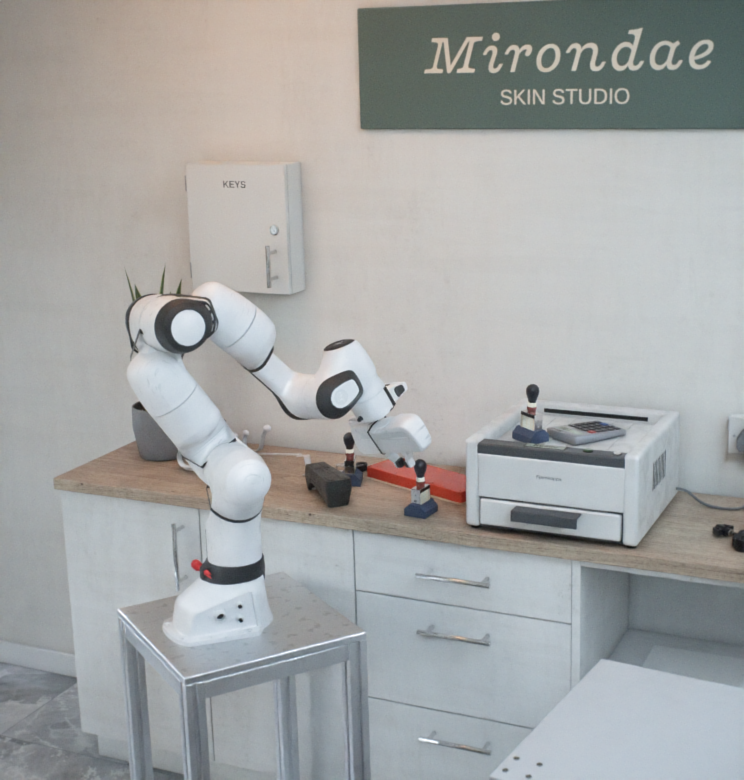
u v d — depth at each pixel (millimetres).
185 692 2537
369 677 3055
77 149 3572
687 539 2770
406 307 3272
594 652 2926
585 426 2920
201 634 2691
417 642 2979
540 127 3014
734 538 2710
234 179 3294
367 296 3310
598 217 3020
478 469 2823
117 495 3215
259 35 3270
